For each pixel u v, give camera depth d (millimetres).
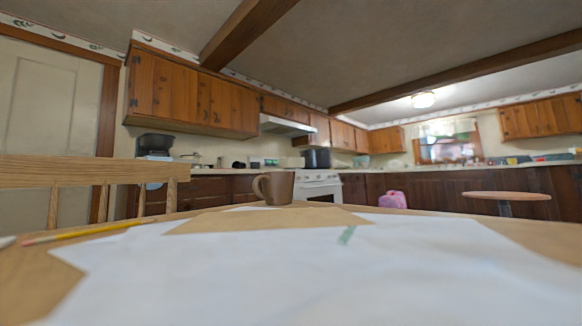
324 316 74
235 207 393
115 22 1167
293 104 2282
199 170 1072
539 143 2552
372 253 139
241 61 1594
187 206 1026
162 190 956
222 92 1607
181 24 1197
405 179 3086
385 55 1572
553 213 1632
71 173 437
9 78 1051
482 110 2702
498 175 2381
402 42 1422
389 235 182
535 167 1874
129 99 1166
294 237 182
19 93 1075
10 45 1069
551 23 1280
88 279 114
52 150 1131
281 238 180
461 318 60
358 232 195
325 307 80
